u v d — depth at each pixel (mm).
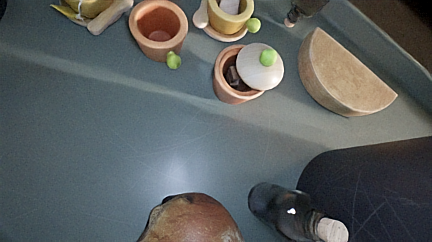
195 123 211
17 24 192
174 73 217
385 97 236
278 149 225
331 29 279
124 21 216
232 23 206
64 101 188
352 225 139
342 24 273
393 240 111
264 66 174
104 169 184
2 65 183
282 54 252
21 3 197
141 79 208
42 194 170
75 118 187
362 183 142
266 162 219
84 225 172
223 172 207
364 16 253
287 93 242
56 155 178
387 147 152
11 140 173
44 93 186
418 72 261
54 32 198
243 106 226
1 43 186
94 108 193
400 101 280
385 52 267
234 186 207
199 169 202
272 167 219
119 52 208
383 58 275
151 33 210
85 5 181
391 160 135
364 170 148
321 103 242
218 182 204
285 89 243
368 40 269
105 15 197
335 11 266
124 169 188
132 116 199
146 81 209
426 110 287
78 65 197
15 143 173
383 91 236
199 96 218
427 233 95
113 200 181
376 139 257
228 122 219
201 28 235
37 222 166
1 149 170
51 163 176
